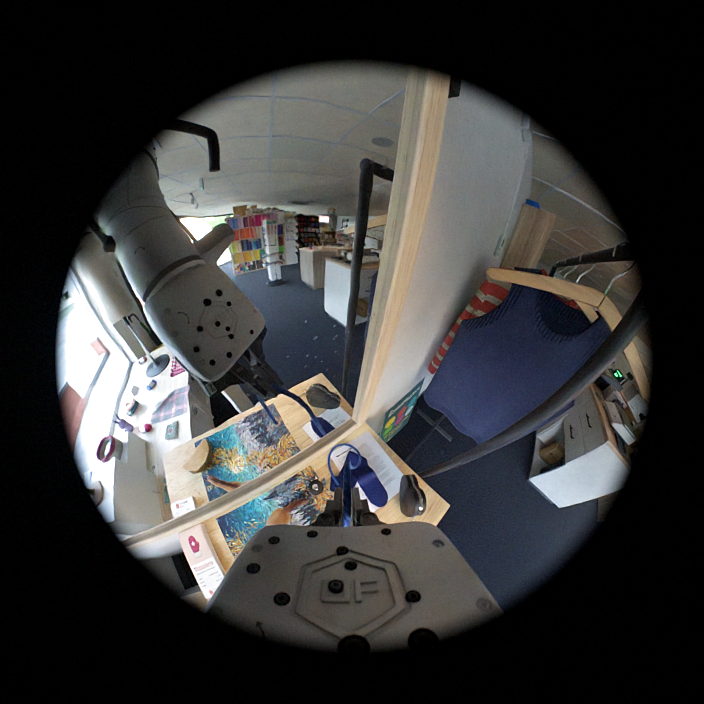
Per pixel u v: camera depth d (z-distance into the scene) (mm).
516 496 822
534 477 808
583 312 186
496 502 827
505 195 334
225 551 210
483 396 483
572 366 228
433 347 720
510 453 1144
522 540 517
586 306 173
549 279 152
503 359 394
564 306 233
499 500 834
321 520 80
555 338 250
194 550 167
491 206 311
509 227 613
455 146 120
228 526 268
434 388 658
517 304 313
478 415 515
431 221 209
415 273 271
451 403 620
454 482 1007
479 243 404
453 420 628
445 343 693
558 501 576
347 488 125
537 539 467
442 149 118
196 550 170
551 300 260
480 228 345
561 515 522
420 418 1452
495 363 420
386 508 381
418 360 658
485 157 161
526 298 288
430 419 1426
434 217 207
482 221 328
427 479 1040
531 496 780
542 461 939
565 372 248
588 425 522
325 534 55
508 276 207
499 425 465
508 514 725
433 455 1188
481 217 310
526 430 170
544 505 672
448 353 571
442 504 382
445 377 592
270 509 338
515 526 629
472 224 300
